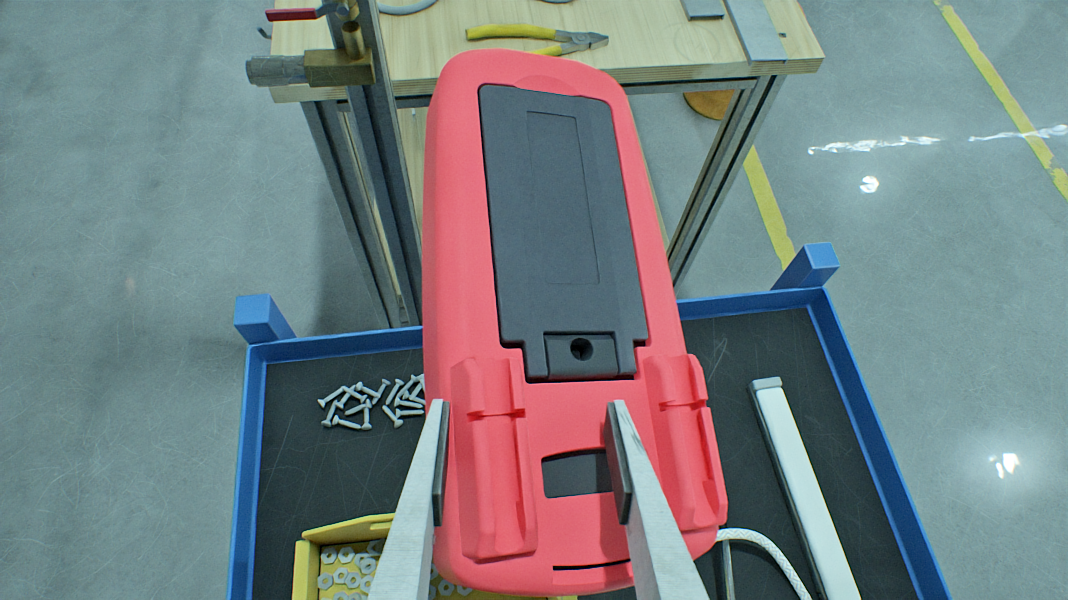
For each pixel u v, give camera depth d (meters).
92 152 1.591
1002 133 1.828
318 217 1.538
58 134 1.612
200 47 1.793
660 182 1.657
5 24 1.791
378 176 0.696
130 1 1.868
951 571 1.230
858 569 0.459
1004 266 1.596
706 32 0.740
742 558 0.458
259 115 1.684
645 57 0.712
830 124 1.800
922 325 1.497
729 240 1.581
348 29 0.516
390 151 0.665
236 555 0.418
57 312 1.376
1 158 1.565
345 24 0.518
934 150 1.777
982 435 1.371
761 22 0.741
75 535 1.164
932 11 2.085
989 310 1.529
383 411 0.494
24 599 1.109
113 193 1.535
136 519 1.184
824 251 0.524
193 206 1.531
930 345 1.472
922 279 1.561
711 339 0.543
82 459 1.230
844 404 0.521
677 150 1.715
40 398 1.282
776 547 0.447
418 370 0.512
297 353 0.507
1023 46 2.027
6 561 1.136
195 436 1.266
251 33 1.833
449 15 0.726
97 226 1.487
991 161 1.770
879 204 1.668
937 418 1.384
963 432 1.372
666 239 1.283
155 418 1.278
